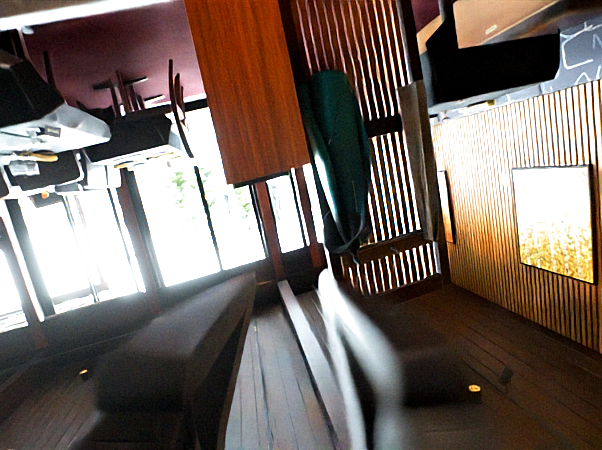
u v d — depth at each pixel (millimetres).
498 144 2897
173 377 66
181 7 2194
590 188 2140
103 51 2507
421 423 64
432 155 1540
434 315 3487
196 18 1224
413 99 1523
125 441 60
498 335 2882
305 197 4868
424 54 1620
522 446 1842
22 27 1872
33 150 1926
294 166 1371
